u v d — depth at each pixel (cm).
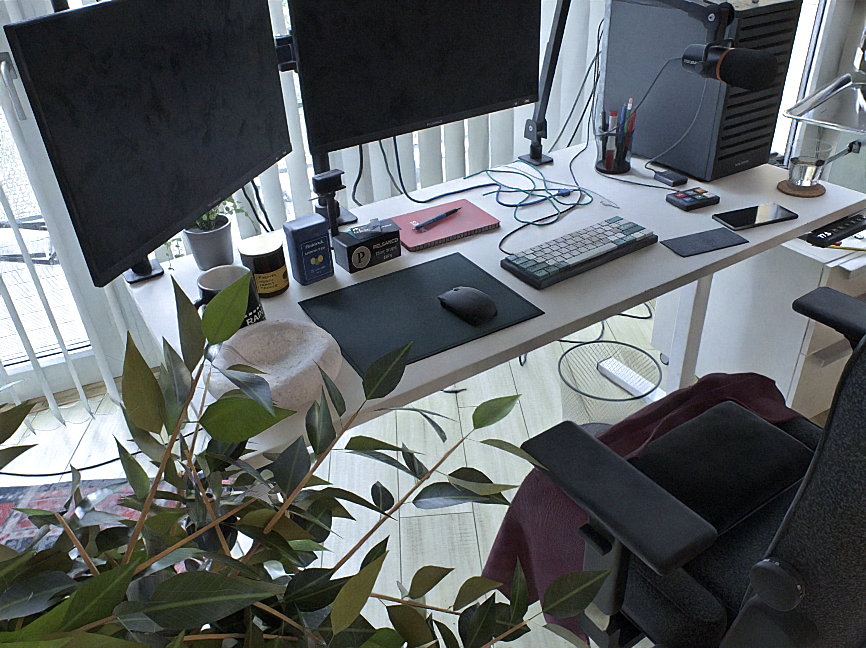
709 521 105.8
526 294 121.7
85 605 41.8
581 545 111.9
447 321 115.2
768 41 145.1
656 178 161.1
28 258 188.5
